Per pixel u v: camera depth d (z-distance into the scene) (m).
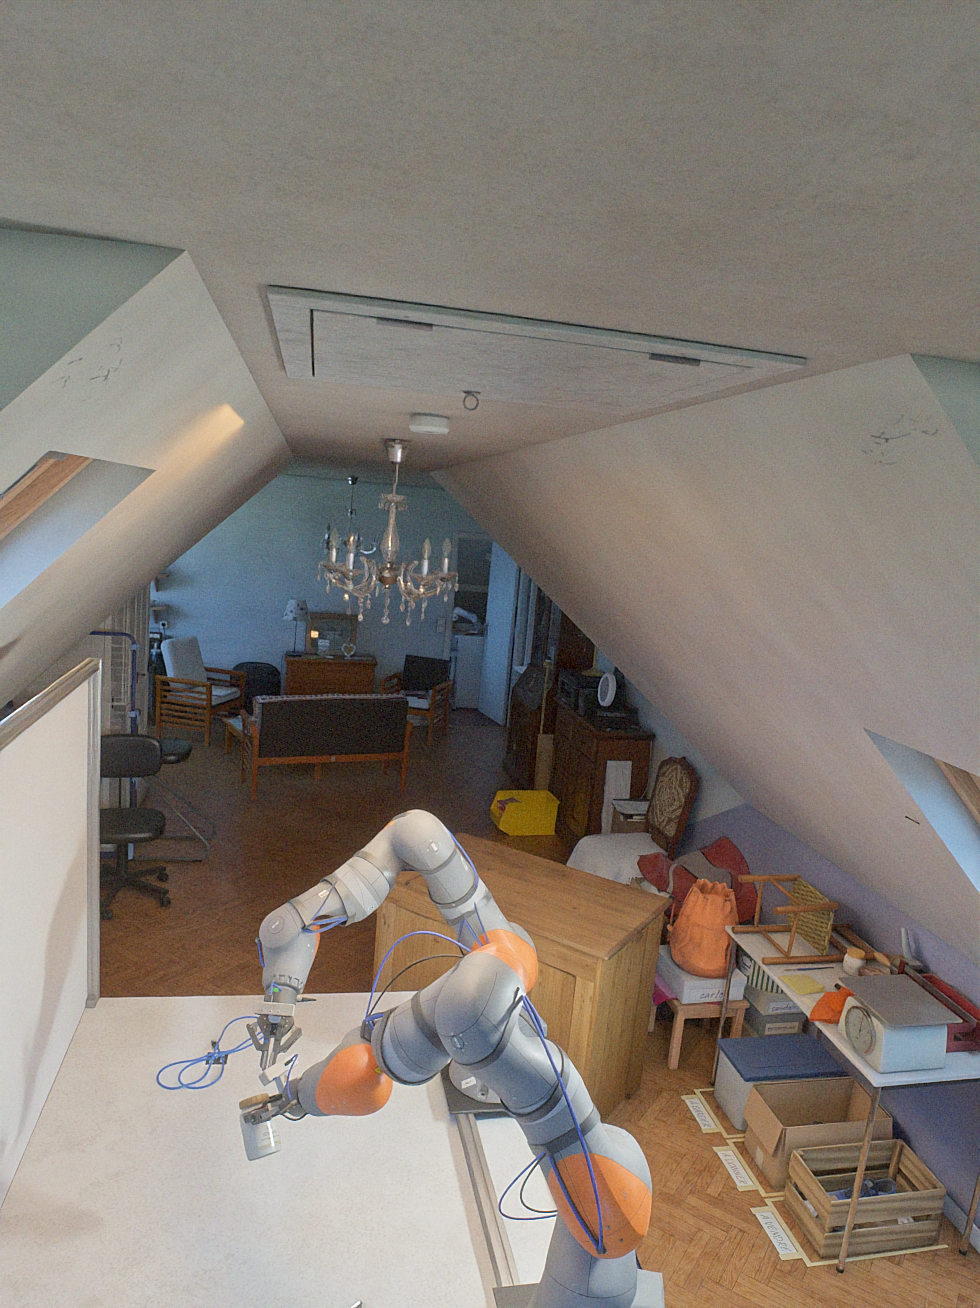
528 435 2.530
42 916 2.082
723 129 0.508
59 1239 1.753
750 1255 2.744
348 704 6.684
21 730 1.766
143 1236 1.785
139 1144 2.047
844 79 0.437
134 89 0.516
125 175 0.666
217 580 8.682
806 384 1.272
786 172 0.559
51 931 2.168
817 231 0.662
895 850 2.755
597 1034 3.043
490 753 8.497
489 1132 2.207
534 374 1.368
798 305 0.877
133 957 4.224
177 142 0.594
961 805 2.272
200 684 7.782
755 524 1.811
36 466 1.714
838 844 3.411
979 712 1.568
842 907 3.700
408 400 1.952
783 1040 3.562
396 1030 1.536
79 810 2.412
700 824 5.083
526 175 0.607
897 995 2.718
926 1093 3.121
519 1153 2.140
